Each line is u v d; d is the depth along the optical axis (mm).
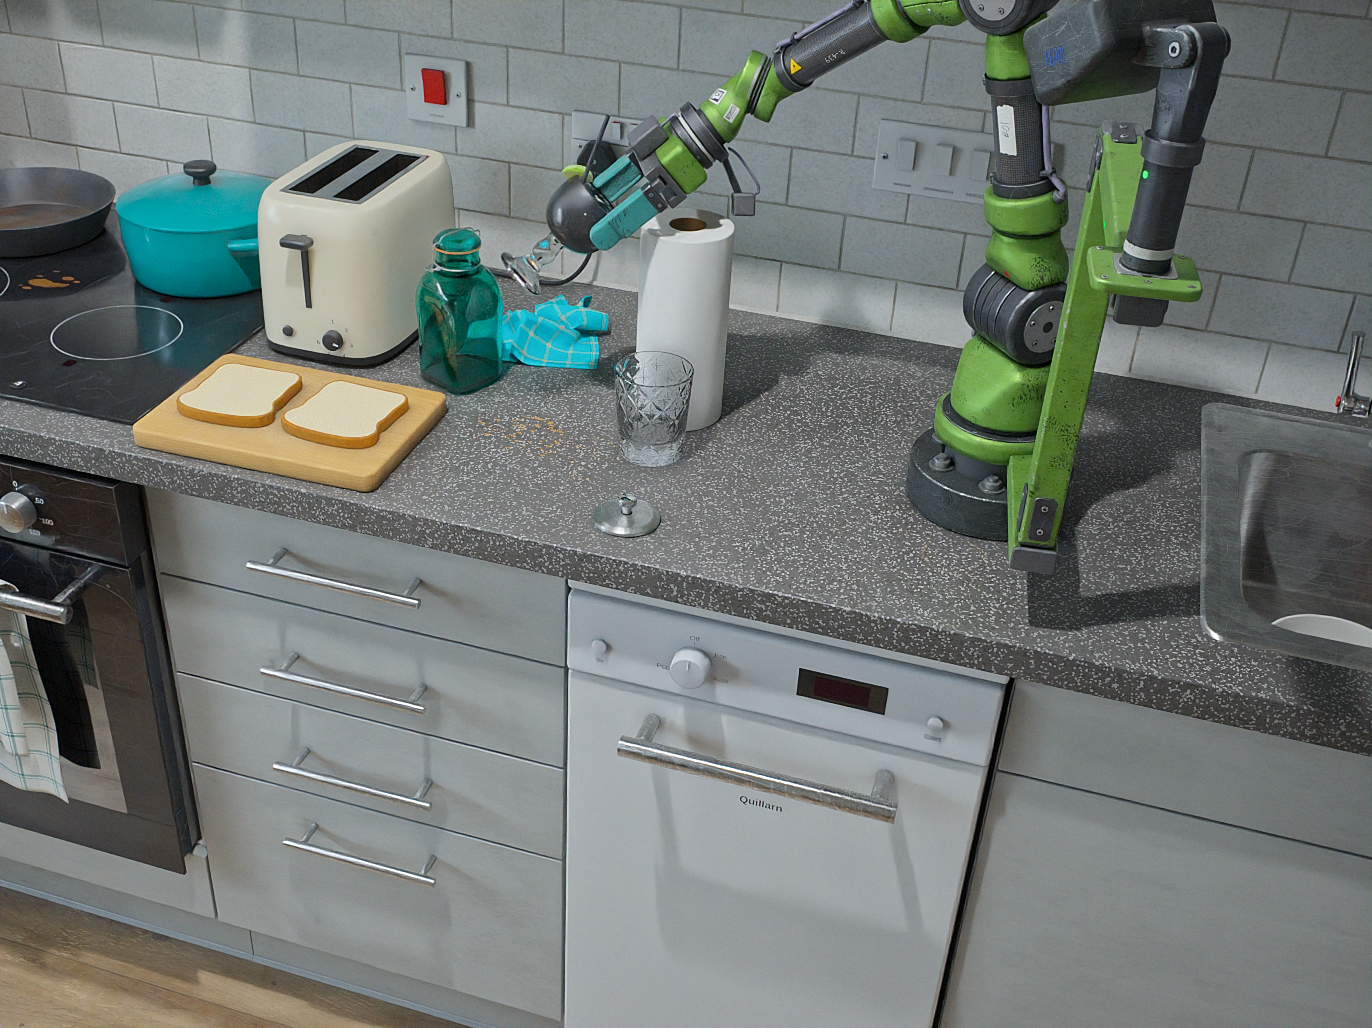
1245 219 1675
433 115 1904
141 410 1603
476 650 1587
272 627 1663
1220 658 1327
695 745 1542
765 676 1462
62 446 1562
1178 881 1460
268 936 2075
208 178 1864
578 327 1801
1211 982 1514
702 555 1427
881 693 1429
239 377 1618
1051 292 1377
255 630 1674
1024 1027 1627
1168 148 822
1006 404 1428
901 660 1411
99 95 2052
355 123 1954
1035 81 855
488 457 1566
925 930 1578
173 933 2137
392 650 1625
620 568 1420
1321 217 1649
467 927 1829
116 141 2083
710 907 1660
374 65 1903
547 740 1623
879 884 1564
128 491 1593
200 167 1843
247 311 1828
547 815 1684
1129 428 1693
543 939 1797
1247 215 1672
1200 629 1363
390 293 1705
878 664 1416
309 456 1507
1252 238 1683
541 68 1837
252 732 1764
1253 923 1459
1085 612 1378
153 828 1846
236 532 1605
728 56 1758
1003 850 1508
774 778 1460
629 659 1504
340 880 1858
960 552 1454
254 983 2081
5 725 1712
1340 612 1697
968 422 1464
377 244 1661
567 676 1580
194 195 1835
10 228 2002
